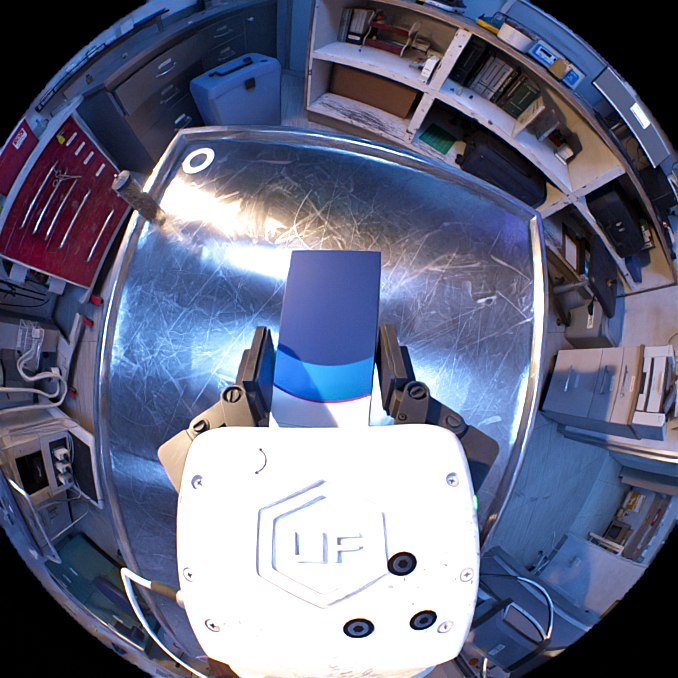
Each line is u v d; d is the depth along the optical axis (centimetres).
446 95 72.0
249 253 30.2
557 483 131.9
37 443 51.7
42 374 67.7
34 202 30.0
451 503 6.7
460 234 33.5
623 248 74.2
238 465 7.6
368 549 5.8
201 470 7.4
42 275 60.0
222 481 7.2
